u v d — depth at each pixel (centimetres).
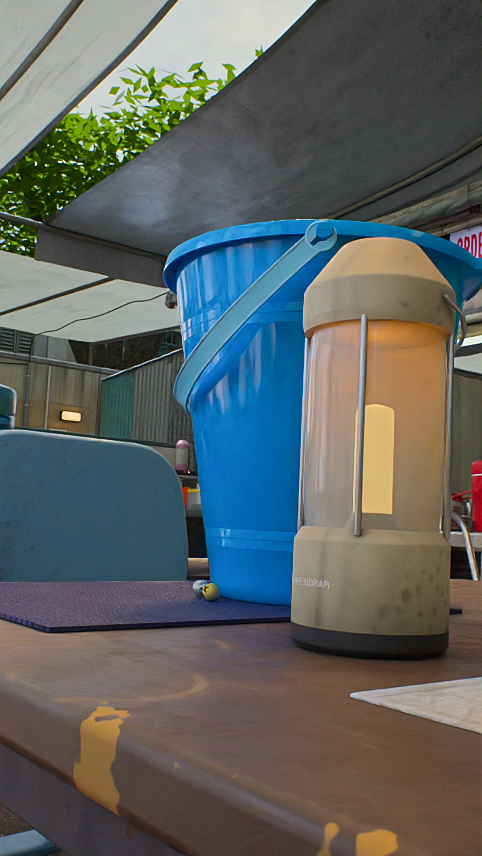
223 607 52.9
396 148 381.3
